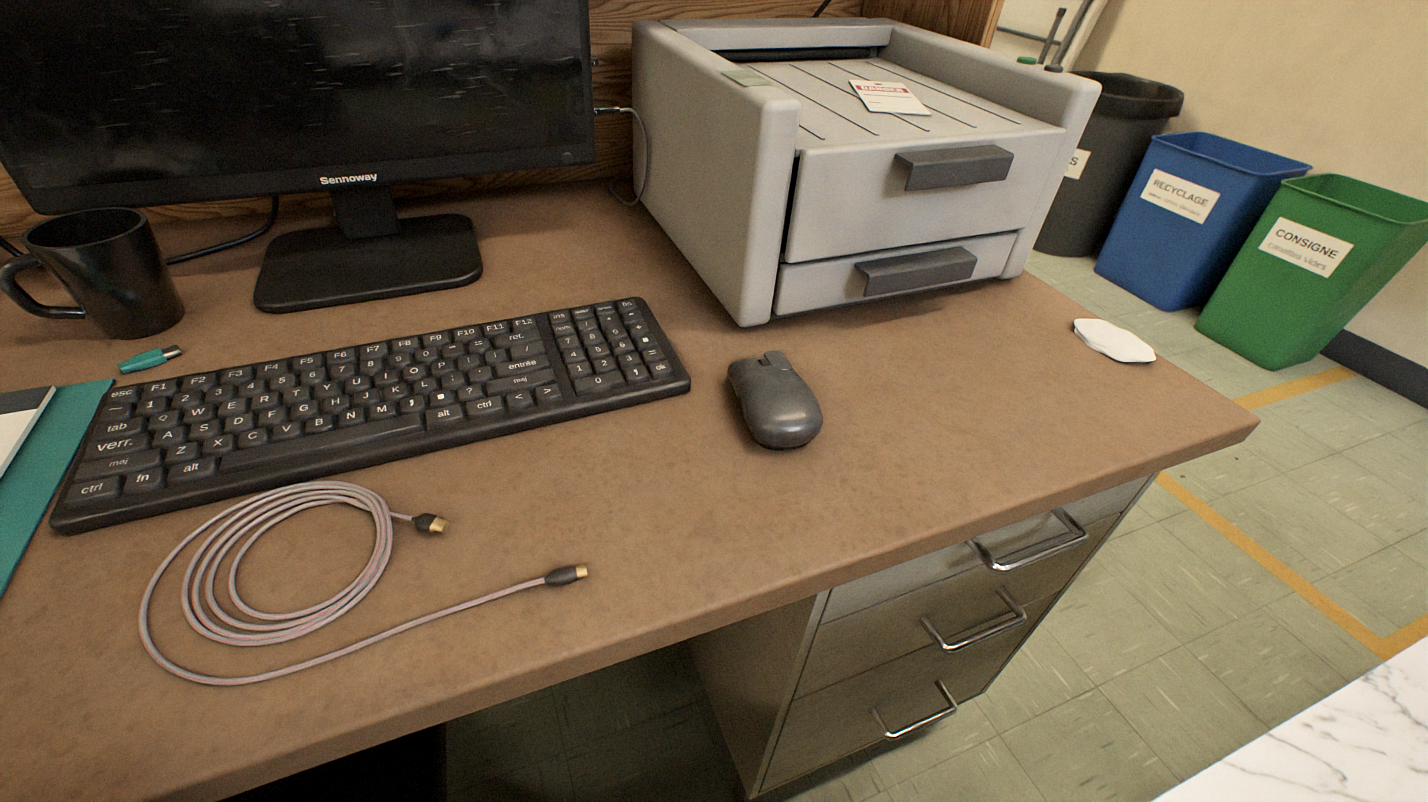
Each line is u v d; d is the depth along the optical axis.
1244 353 1.916
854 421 0.506
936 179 0.516
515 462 0.454
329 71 0.544
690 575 0.387
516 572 0.382
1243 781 0.248
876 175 0.523
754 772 0.752
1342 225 1.636
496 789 0.924
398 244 0.681
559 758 0.962
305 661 0.333
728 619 0.386
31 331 0.548
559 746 0.975
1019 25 2.589
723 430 0.490
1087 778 0.973
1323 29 1.809
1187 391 0.558
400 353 0.509
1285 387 1.813
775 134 0.473
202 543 0.387
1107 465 0.479
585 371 0.507
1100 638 1.161
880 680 0.687
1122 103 2.033
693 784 0.942
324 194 0.766
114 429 0.429
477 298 0.624
